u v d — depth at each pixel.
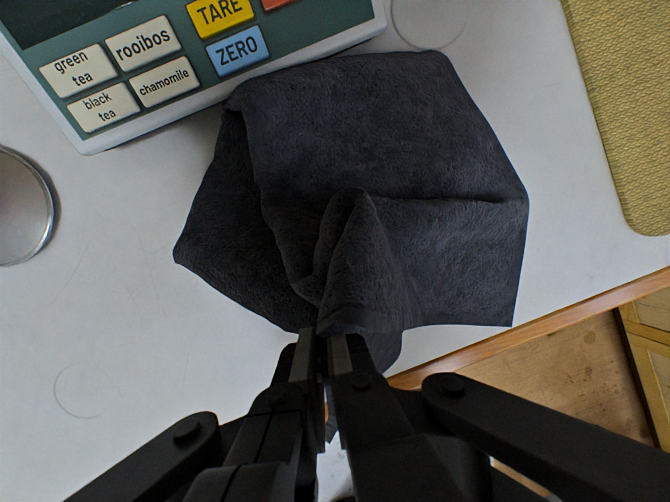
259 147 0.156
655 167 0.196
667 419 1.039
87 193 0.195
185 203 0.197
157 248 0.199
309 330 0.094
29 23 0.135
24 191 0.184
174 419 0.212
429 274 0.193
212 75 0.157
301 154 0.171
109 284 0.201
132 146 0.192
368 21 0.158
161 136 0.192
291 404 0.053
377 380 0.057
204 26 0.144
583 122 0.197
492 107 0.195
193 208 0.169
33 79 0.145
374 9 0.156
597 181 0.201
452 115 0.181
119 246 0.199
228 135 0.177
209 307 0.204
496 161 0.193
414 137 0.178
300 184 0.175
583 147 0.198
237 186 0.181
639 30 0.187
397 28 0.188
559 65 0.193
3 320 0.202
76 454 0.213
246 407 0.212
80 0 0.135
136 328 0.205
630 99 0.191
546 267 0.206
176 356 0.207
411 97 0.172
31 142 0.191
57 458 0.213
